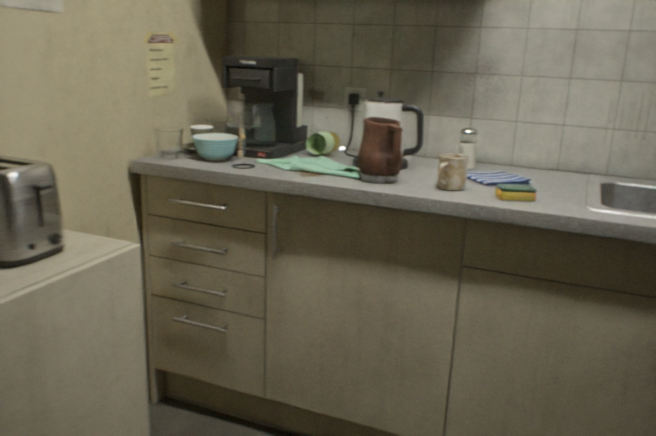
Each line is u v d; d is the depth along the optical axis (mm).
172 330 2160
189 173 1922
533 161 2104
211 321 2082
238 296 2013
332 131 2364
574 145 2042
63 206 1788
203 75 2338
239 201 1923
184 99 2250
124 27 1915
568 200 1672
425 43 2149
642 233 1458
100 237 1451
